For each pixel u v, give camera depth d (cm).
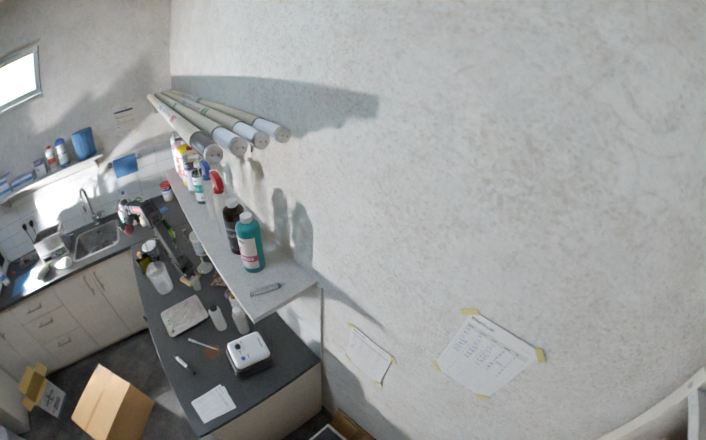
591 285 22.8
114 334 137.2
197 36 87.8
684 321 11.3
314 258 69.6
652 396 13.6
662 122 11.9
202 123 57.2
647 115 13.2
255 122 59.4
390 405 71.8
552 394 29.2
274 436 108.2
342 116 44.6
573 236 23.7
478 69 25.9
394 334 55.8
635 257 17.7
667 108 10.9
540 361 30.1
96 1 75.9
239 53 64.0
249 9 53.5
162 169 180.7
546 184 24.8
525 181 26.7
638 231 17.0
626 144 16.2
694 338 9.3
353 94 41.1
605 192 19.5
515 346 33.2
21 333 64.1
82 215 134.9
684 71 7.4
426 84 31.6
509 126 25.9
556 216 24.9
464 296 38.7
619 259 19.4
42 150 91.5
